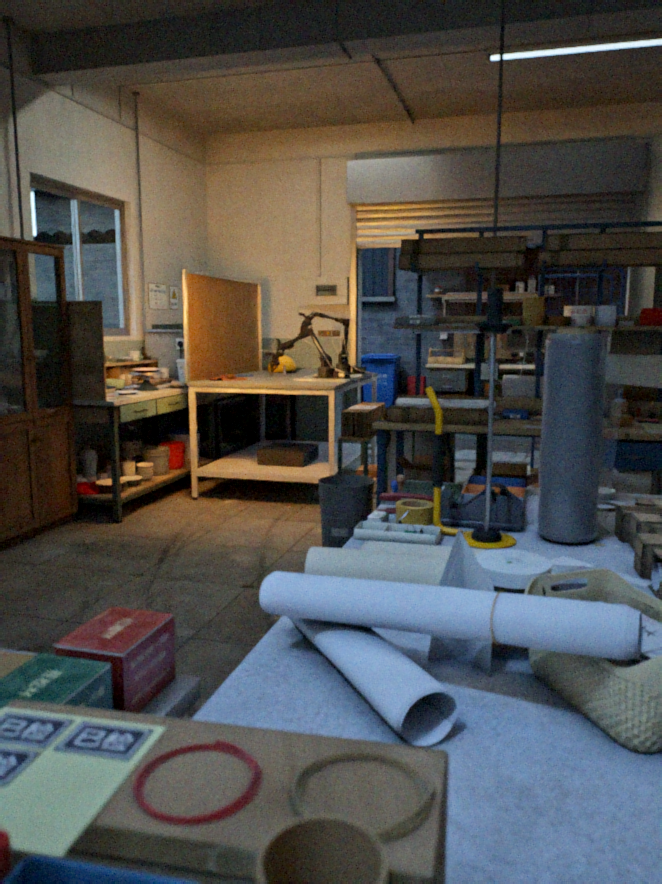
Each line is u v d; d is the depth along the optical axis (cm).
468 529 179.4
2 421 394.0
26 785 47.5
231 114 623.5
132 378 582.6
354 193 638.8
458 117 628.3
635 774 81.3
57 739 52.9
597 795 77.6
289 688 100.4
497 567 109.0
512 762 83.5
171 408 516.6
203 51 425.8
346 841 37.8
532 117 612.2
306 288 688.9
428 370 880.0
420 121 637.4
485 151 626.5
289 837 37.4
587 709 92.0
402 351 944.3
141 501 518.9
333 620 102.8
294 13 408.2
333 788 47.6
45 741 52.5
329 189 668.5
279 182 680.4
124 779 48.3
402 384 951.0
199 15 423.2
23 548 408.8
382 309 943.0
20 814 44.6
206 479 593.9
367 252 935.8
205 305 534.2
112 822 44.2
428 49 476.3
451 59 494.0
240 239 699.4
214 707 95.4
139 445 544.6
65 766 49.6
